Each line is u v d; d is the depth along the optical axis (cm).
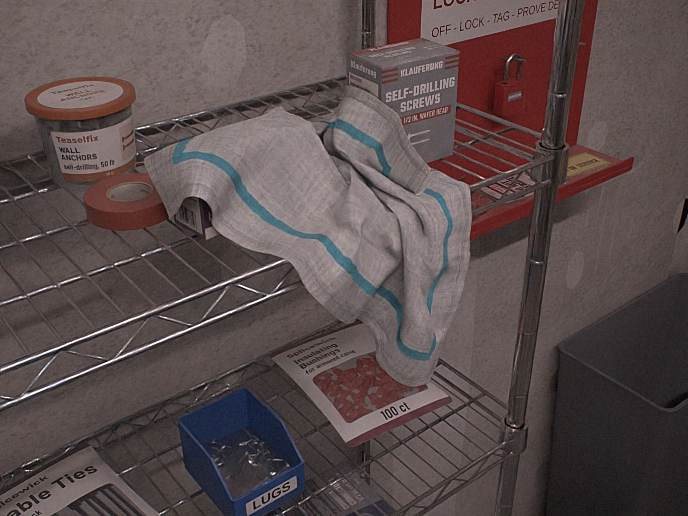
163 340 60.9
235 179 66.9
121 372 105.9
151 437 114.0
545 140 85.0
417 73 76.1
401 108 76.8
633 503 173.8
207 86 96.5
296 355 114.9
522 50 129.6
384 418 103.8
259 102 102.3
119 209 69.1
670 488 179.8
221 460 97.6
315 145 71.9
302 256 66.1
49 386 56.2
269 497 92.1
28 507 89.9
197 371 114.4
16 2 79.2
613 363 195.1
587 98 147.8
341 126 76.2
